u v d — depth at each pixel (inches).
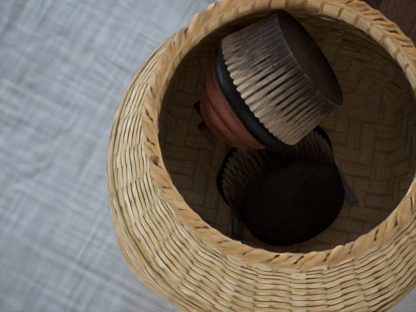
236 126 15.72
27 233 19.68
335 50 18.99
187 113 19.73
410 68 15.15
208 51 19.60
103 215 19.77
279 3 15.68
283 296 15.51
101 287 19.31
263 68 15.18
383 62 18.88
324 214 17.50
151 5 21.23
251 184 16.76
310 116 15.56
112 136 17.37
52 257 19.52
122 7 21.22
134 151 16.50
